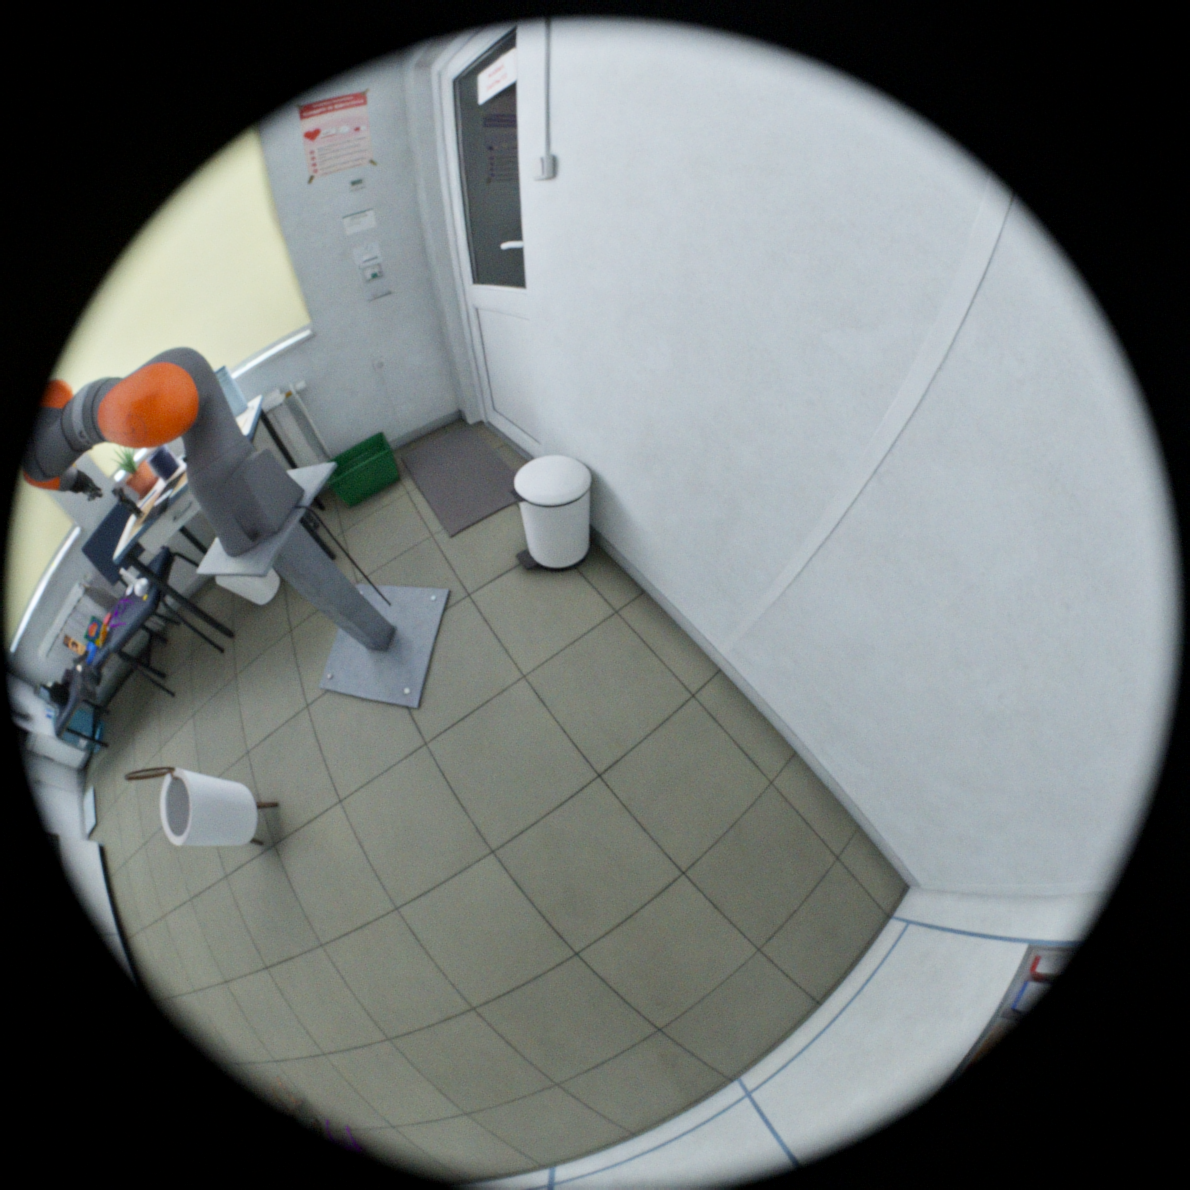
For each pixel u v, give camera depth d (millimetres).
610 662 1121
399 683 1042
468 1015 518
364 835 789
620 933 699
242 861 632
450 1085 334
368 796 854
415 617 1170
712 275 393
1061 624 193
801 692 827
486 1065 410
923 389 263
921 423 294
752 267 335
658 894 760
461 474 1589
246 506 440
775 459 551
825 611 636
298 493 546
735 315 421
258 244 428
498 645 1140
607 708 1044
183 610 1145
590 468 1102
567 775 938
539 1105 322
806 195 186
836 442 430
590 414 923
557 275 632
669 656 1136
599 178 346
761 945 649
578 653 1134
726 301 413
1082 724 160
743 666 1006
